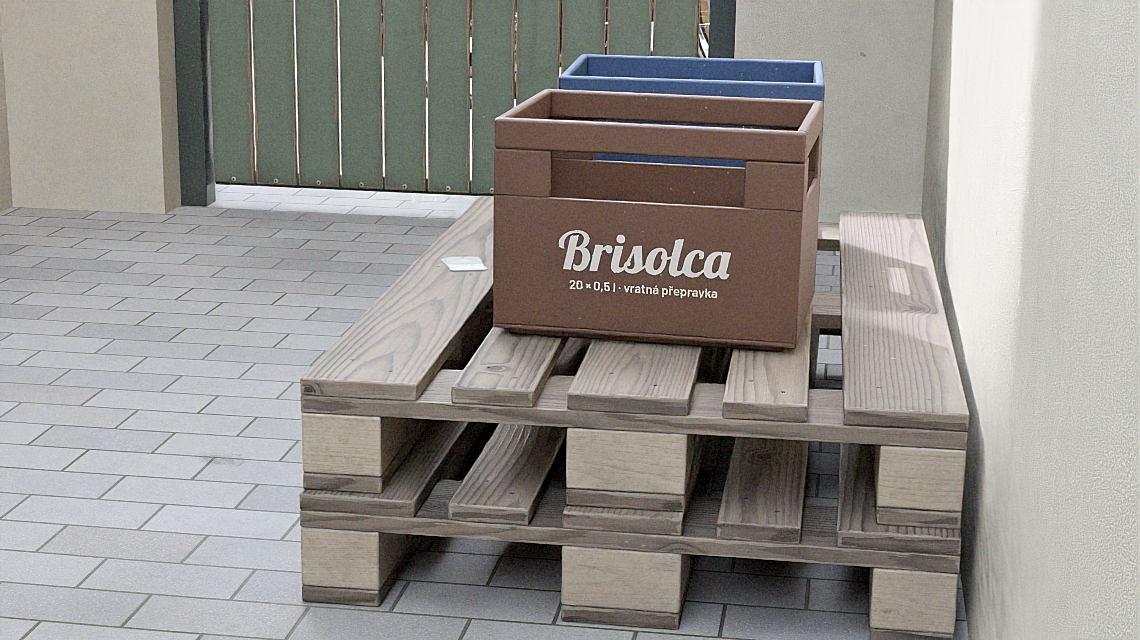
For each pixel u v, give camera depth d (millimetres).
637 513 2227
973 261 2511
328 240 4351
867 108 4293
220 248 4249
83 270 4017
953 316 2886
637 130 2342
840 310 2705
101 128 4584
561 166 2678
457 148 4604
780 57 4293
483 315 3040
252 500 2660
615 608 2253
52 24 4534
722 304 2377
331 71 4602
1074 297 1405
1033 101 1804
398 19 4544
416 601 2321
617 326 2413
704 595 2354
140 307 3716
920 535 2173
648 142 2343
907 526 2200
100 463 2803
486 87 4554
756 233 2345
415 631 2234
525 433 2517
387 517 2266
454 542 2515
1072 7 1521
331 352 2362
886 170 4323
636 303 2400
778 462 2417
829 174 4345
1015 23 2055
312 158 4666
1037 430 1609
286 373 3283
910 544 2175
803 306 2452
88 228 4437
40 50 4556
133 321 3610
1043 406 1573
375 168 4649
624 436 2215
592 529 2230
